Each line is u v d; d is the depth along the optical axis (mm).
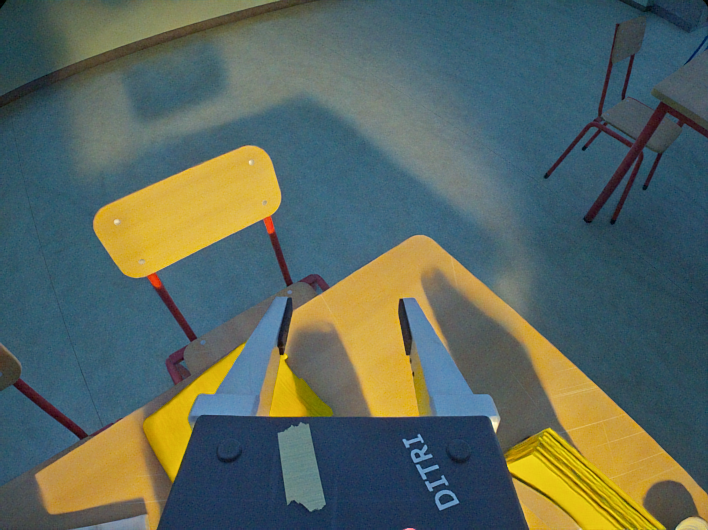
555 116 2125
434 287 627
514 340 575
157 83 2206
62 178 1691
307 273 1414
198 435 98
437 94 2194
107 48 2342
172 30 2537
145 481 442
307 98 2118
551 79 2402
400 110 2075
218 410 118
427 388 133
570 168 1843
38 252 1430
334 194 1667
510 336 579
